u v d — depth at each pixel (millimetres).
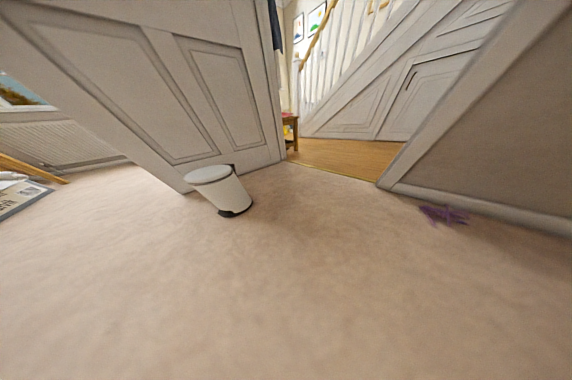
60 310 295
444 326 223
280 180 801
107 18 336
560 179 296
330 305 261
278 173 904
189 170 686
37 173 998
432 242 359
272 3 578
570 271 275
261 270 333
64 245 474
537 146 288
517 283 265
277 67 2315
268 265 343
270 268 336
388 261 325
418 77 1016
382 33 993
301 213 514
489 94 286
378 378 186
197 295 297
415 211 468
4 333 268
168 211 609
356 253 351
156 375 205
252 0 498
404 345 209
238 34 505
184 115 547
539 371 180
